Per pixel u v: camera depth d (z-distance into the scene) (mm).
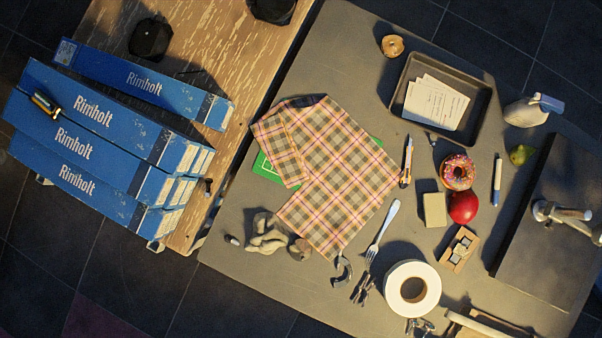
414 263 1272
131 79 1276
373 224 1329
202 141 1346
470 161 1287
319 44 1343
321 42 1343
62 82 1049
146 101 1293
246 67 1351
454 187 1292
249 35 1354
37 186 2133
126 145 1045
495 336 1264
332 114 1333
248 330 2114
